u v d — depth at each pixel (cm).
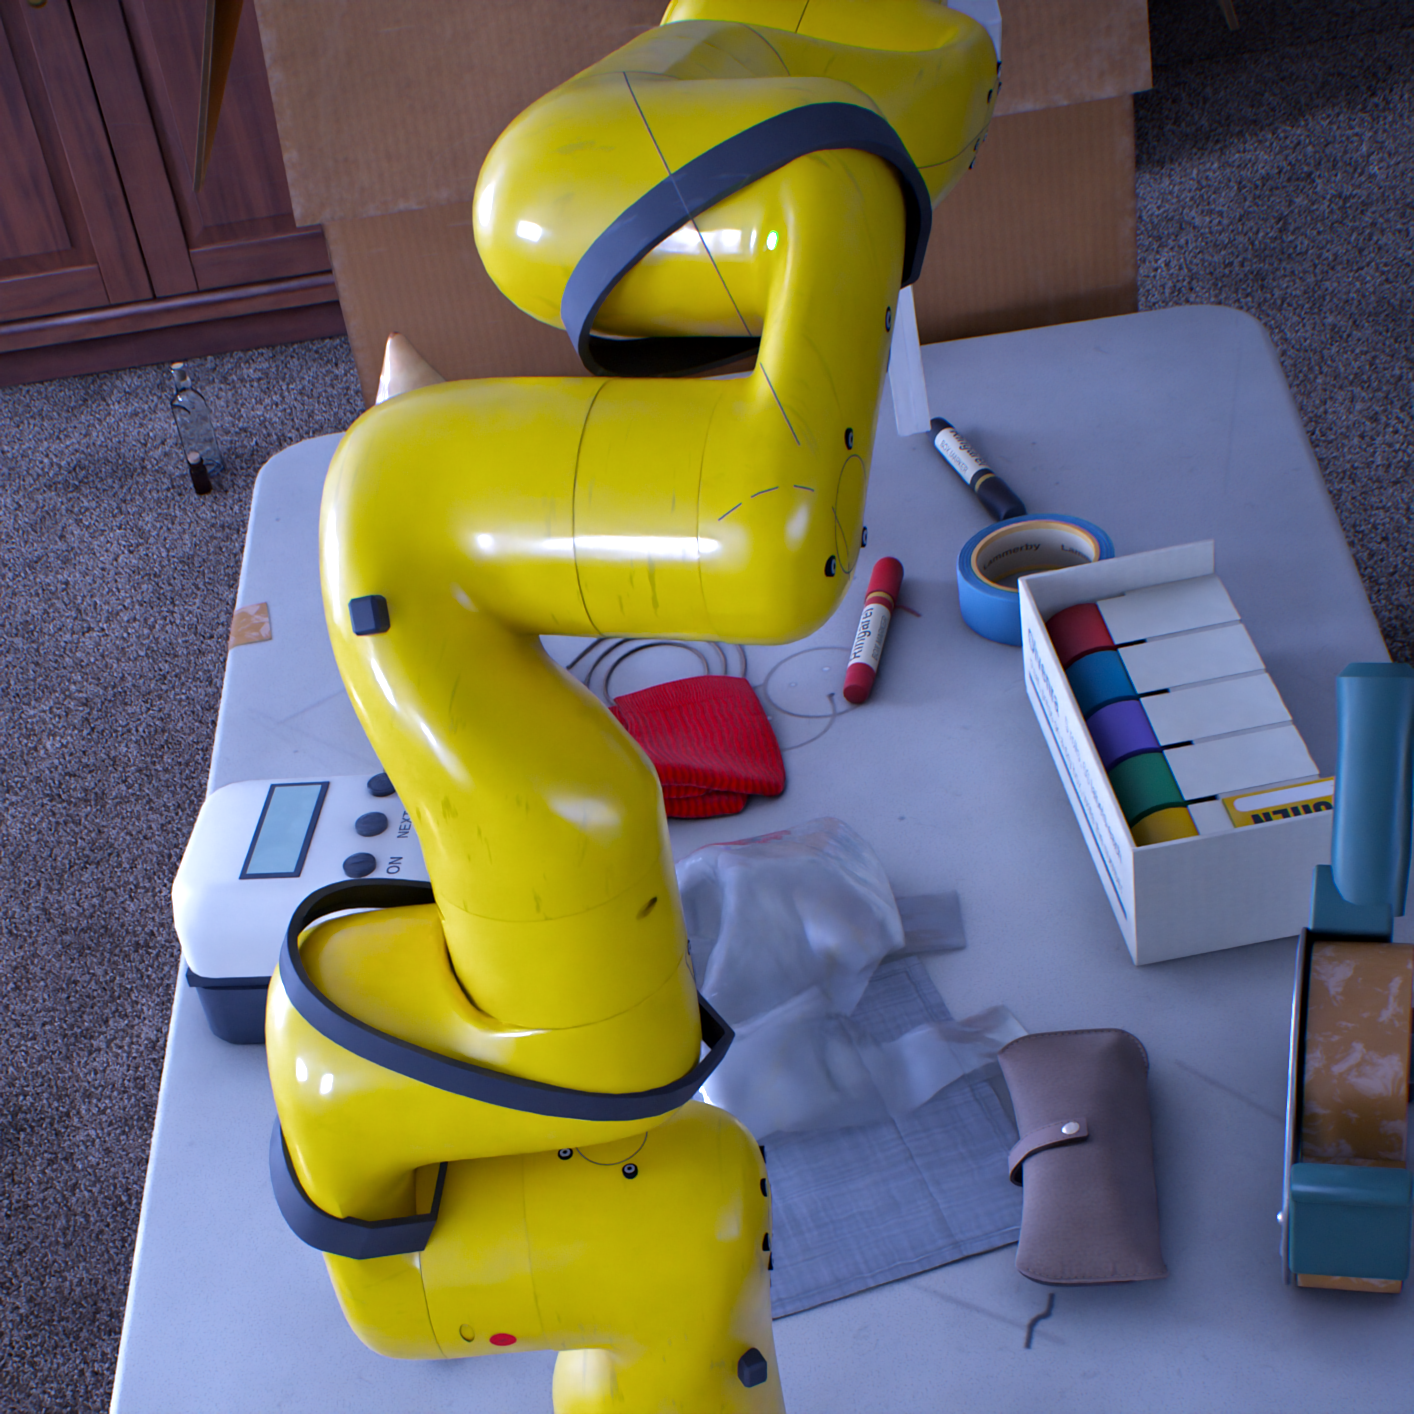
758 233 90.4
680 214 90.1
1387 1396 131.2
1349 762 135.0
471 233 210.4
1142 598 170.1
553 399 89.8
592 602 90.1
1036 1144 142.3
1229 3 198.9
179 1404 144.0
